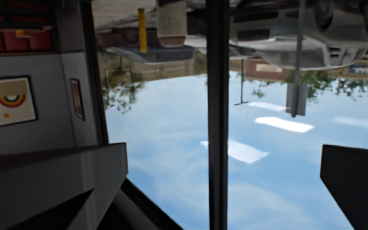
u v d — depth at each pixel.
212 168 1.269
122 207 2.588
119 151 0.070
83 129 3.310
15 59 3.202
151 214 2.054
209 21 1.083
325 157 0.064
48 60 3.446
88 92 2.767
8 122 3.273
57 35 3.457
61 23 3.171
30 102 3.392
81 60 2.748
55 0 3.198
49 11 3.341
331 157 0.062
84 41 2.585
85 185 0.054
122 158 0.071
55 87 3.568
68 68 3.332
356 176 0.052
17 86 3.262
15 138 3.369
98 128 2.818
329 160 0.063
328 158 0.063
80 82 2.964
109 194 0.064
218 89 1.170
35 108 3.435
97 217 0.059
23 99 3.333
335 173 0.060
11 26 1.781
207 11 1.081
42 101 3.495
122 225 2.488
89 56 2.605
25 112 3.377
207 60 1.142
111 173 0.065
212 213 1.346
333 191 0.061
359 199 0.051
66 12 2.875
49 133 3.633
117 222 2.534
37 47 3.248
